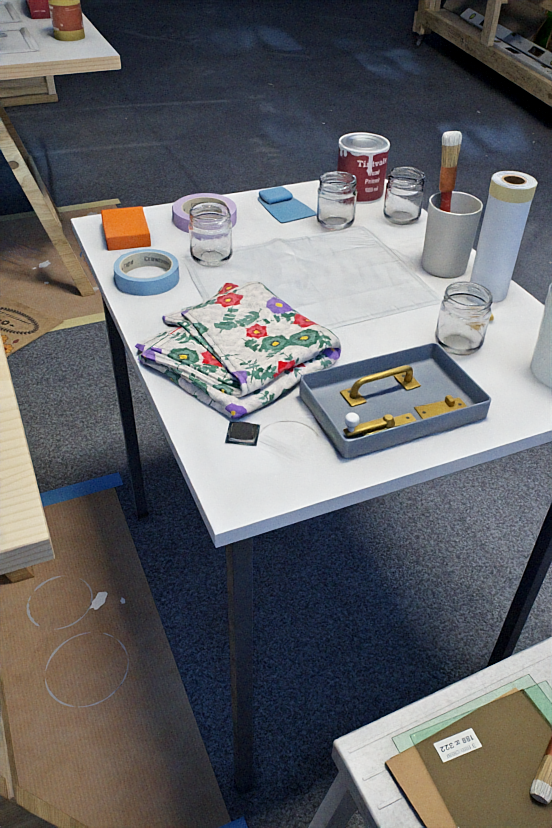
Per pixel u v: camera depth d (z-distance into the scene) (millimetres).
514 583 1614
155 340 975
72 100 3878
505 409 913
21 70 1878
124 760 1299
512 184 993
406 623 1529
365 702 1395
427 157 3436
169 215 1285
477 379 958
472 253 1215
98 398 2046
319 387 927
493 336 1033
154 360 935
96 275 1126
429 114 3883
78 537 1673
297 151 3443
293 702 1391
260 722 1360
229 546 832
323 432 871
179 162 3304
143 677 1419
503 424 892
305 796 1263
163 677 1420
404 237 1250
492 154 3489
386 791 797
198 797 1256
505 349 1010
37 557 737
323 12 5508
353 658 1464
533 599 1253
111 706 1373
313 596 1573
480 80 4357
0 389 896
